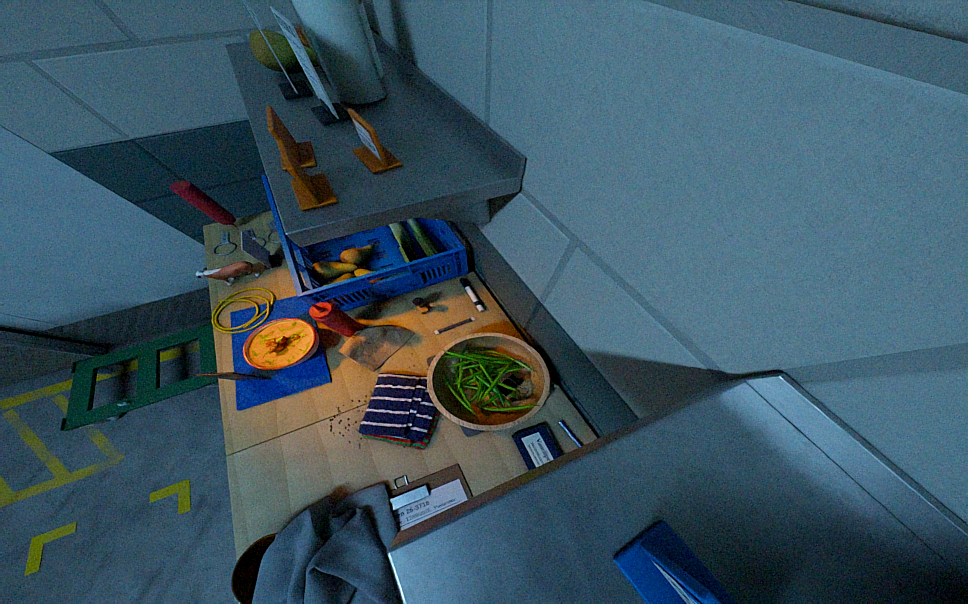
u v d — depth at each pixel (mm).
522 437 611
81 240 1064
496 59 299
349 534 500
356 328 728
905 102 107
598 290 349
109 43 685
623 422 482
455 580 160
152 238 1158
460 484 573
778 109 137
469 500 198
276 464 596
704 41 148
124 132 838
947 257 117
